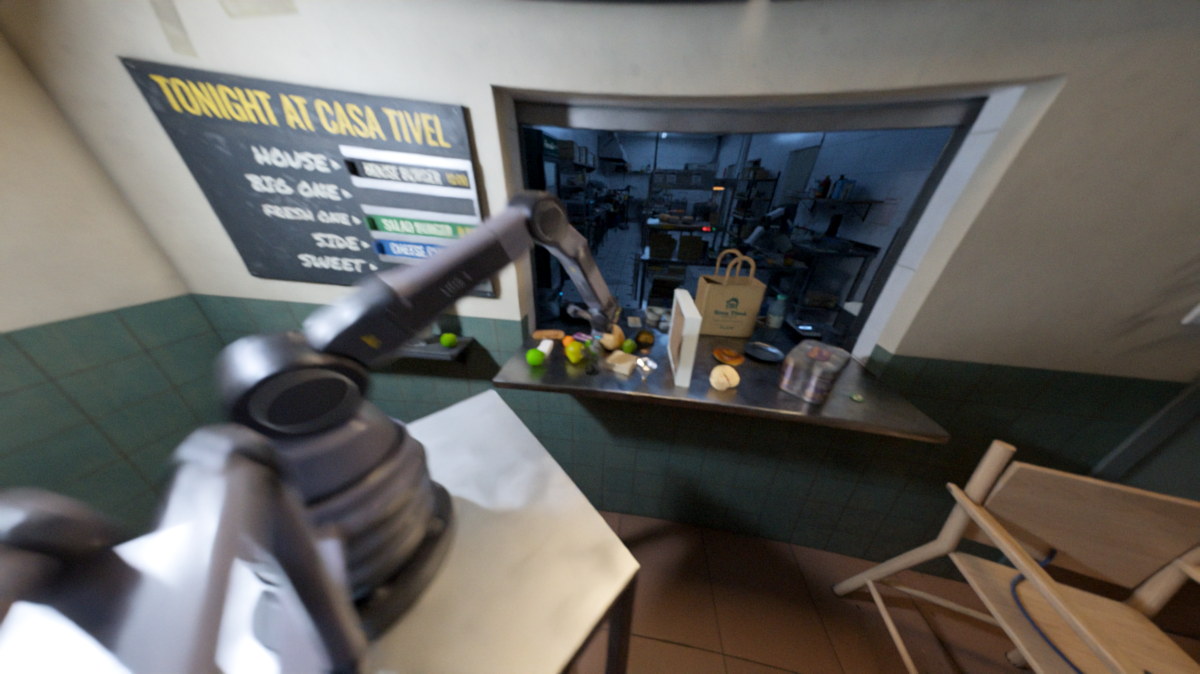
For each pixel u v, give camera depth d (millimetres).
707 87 798
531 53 807
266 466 161
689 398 922
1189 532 853
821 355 962
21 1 904
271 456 168
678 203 11991
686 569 1376
